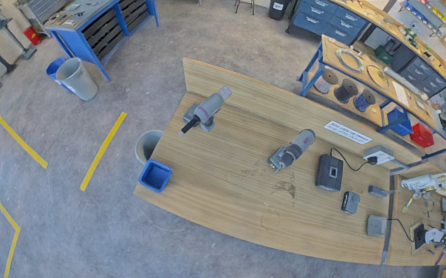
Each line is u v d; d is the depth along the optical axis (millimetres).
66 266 1078
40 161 1489
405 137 1737
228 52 2334
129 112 1841
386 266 1207
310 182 758
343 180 768
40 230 1175
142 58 2202
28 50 2240
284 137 848
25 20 2029
